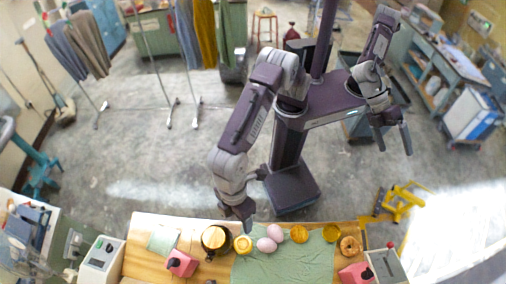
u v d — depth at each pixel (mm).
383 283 564
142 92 2762
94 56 1690
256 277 693
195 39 1608
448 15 3799
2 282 300
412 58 2803
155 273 698
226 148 395
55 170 2033
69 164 2083
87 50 1535
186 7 1350
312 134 2226
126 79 2995
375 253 690
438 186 1752
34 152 1616
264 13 2716
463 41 3375
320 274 683
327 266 699
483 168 1795
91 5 2493
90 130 2391
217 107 2294
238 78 2514
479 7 2488
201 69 2997
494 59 2274
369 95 523
